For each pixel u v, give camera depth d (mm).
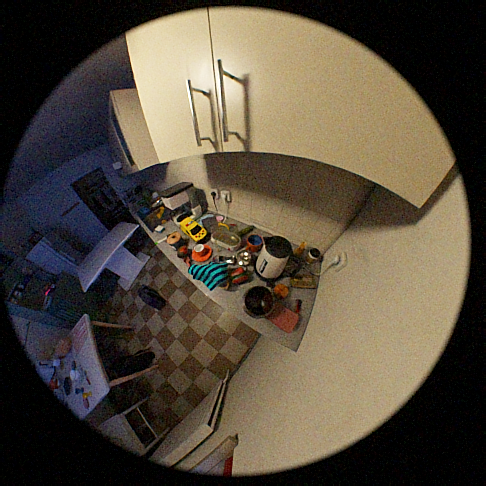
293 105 90
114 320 936
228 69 70
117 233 1214
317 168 331
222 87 88
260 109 119
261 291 419
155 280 1457
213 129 193
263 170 489
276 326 359
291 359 277
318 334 254
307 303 421
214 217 894
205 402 333
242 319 412
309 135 114
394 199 125
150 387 457
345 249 356
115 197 2885
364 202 272
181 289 1368
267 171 481
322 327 260
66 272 717
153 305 1015
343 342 144
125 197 2109
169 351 807
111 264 1098
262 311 381
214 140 216
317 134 105
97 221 1752
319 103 68
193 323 1063
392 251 120
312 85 51
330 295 326
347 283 260
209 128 194
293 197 495
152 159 703
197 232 711
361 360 72
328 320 254
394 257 111
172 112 187
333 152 109
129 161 763
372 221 219
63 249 714
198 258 635
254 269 556
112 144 711
